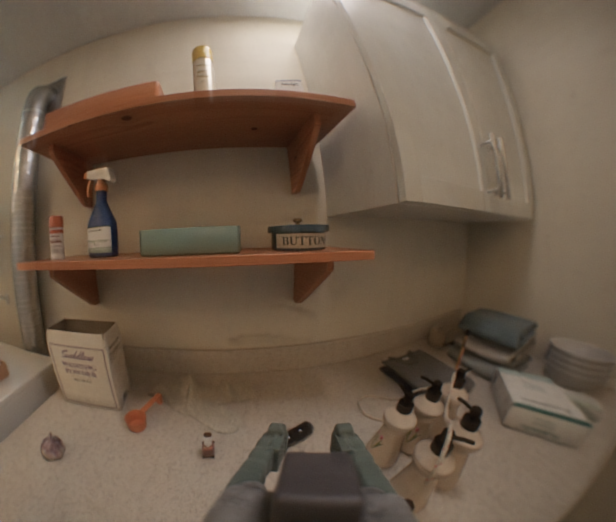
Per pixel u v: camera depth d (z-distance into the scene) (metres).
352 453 0.081
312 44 0.402
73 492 0.192
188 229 0.396
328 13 0.271
